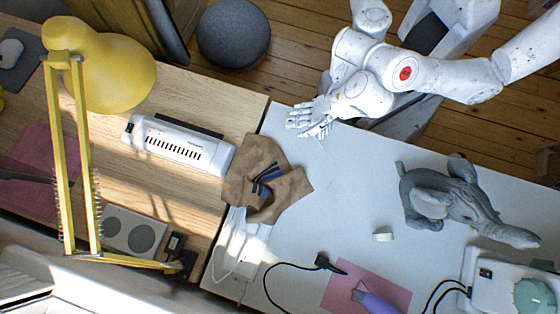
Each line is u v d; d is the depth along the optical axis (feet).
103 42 1.253
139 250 2.398
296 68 5.711
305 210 2.488
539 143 5.254
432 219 2.224
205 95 2.859
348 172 2.583
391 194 2.526
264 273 2.345
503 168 5.122
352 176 2.572
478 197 1.812
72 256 1.222
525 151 5.211
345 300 2.281
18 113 2.808
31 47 3.007
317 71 5.690
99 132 2.749
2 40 3.033
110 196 2.575
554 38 1.656
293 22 6.024
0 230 2.269
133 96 1.388
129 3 2.775
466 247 2.348
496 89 2.066
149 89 1.449
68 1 3.220
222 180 2.614
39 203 2.551
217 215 2.526
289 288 2.313
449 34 2.430
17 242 2.154
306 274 2.342
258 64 5.739
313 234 2.431
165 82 2.901
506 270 1.884
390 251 2.391
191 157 2.454
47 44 1.114
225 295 2.299
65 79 1.327
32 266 1.634
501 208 2.489
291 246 2.404
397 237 2.423
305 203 2.505
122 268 2.381
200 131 2.639
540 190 2.533
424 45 2.797
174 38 3.392
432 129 5.336
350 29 2.026
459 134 5.307
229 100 2.842
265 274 2.328
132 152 2.692
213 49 5.076
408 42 2.959
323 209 2.490
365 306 1.973
